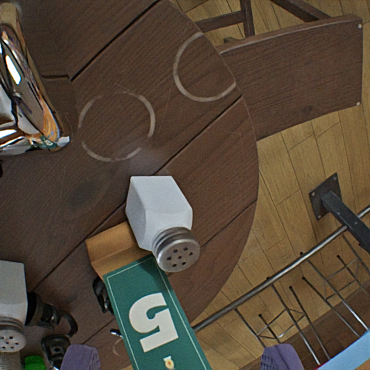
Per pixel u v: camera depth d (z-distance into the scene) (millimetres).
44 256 395
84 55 294
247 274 2427
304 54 739
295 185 2111
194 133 380
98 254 380
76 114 254
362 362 1275
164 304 347
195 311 561
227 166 421
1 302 327
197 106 364
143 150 369
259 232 2222
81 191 368
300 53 734
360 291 3322
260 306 2748
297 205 2220
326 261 2759
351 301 3302
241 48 679
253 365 3318
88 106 322
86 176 361
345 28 727
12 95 182
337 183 2246
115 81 318
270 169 1963
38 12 258
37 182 343
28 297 413
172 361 301
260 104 769
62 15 267
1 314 320
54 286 425
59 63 253
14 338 313
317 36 722
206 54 335
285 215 2228
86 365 125
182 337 317
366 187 2422
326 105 839
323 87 805
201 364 293
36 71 192
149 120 353
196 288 527
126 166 372
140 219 352
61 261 411
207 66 343
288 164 1994
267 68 726
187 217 349
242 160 424
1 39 175
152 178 384
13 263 379
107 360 558
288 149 1932
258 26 1472
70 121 231
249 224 490
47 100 200
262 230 2223
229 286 2428
